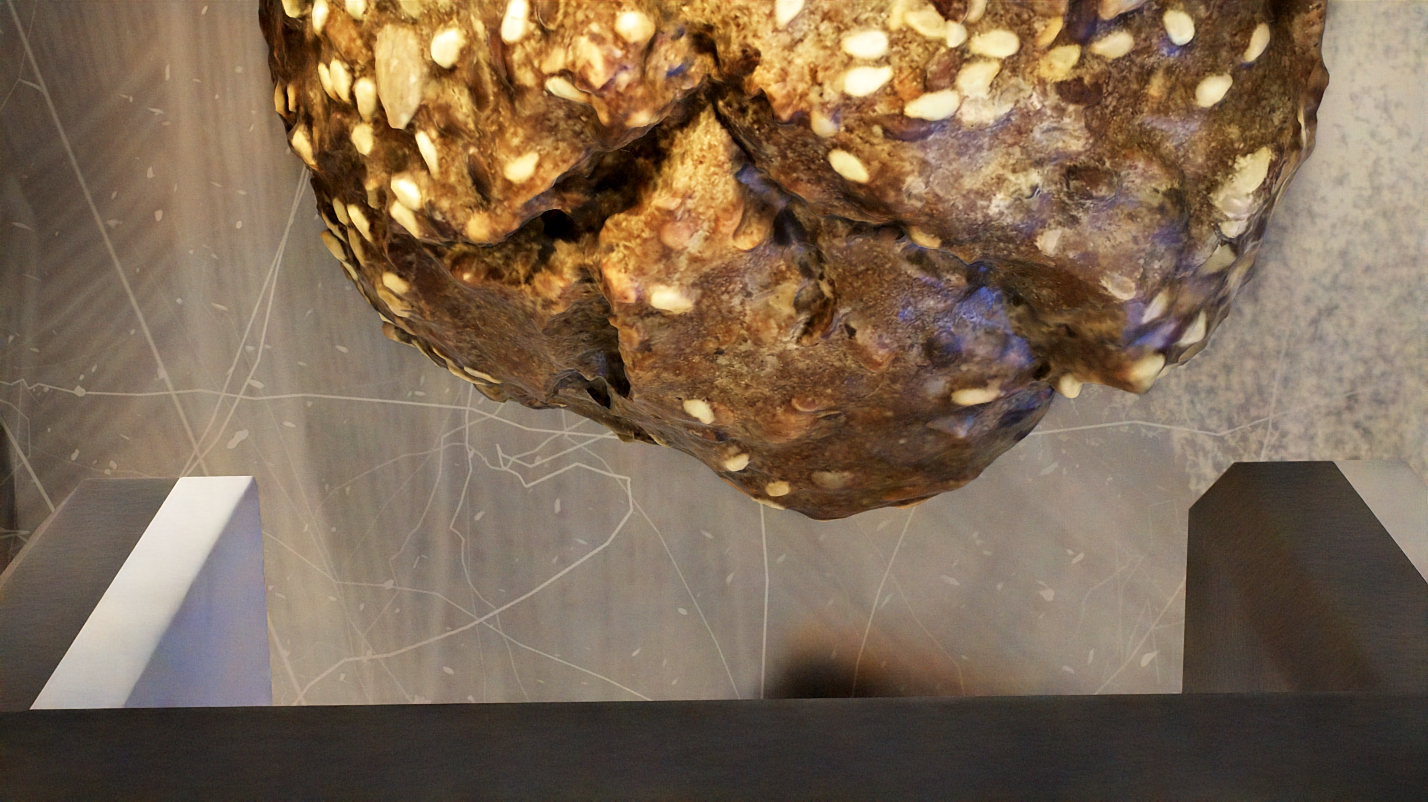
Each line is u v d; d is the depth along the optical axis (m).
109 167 0.361
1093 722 0.074
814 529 0.340
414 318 0.319
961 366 0.306
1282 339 0.313
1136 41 0.287
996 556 0.333
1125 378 0.303
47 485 0.378
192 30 0.351
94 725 0.075
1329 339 0.311
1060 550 0.330
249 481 0.137
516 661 0.360
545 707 0.075
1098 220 0.292
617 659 0.355
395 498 0.360
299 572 0.368
